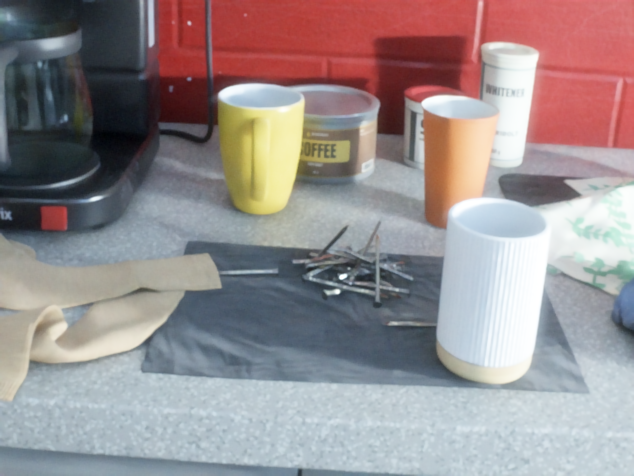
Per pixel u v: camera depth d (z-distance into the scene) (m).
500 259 0.596
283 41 1.127
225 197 0.938
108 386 0.614
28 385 0.609
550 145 1.153
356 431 0.594
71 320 0.692
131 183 0.900
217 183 0.974
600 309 0.748
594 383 0.644
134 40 0.933
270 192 0.886
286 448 0.601
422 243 0.855
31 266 0.764
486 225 0.662
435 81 1.138
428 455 0.599
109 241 0.827
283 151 0.870
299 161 0.983
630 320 0.697
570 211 0.891
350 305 0.734
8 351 0.626
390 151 1.099
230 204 0.921
